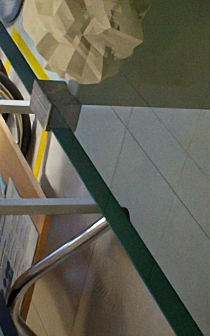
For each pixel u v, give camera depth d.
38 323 2.837
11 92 2.797
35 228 2.319
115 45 0.301
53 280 2.726
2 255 2.557
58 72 0.314
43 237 2.306
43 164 2.815
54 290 2.718
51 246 2.745
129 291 2.258
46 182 2.790
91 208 2.284
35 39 0.304
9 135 2.555
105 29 0.293
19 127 2.844
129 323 2.256
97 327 2.431
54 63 0.305
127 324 2.266
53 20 0.294
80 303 2.537
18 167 2.459
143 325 2.187
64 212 2.260
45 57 0.306
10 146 2.522
